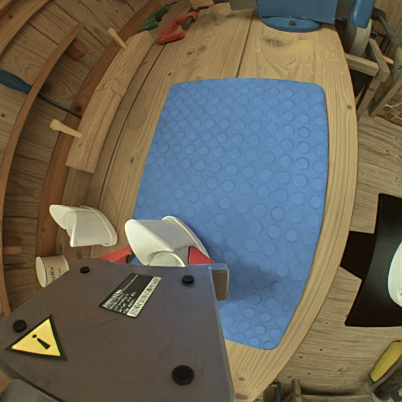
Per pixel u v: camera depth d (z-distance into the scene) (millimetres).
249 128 198
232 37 236
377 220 158
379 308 125
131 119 287
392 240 138
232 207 192
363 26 104
